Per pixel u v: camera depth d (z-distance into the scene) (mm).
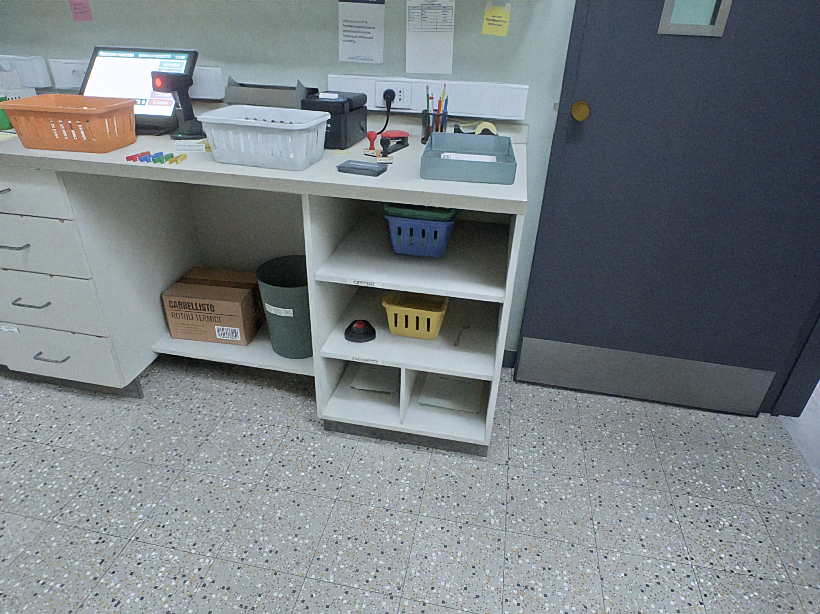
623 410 1925
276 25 1671
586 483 1616
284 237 2034
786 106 1412
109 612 1222
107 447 1676
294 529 1438
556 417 1879
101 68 1649
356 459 1670
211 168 1313
